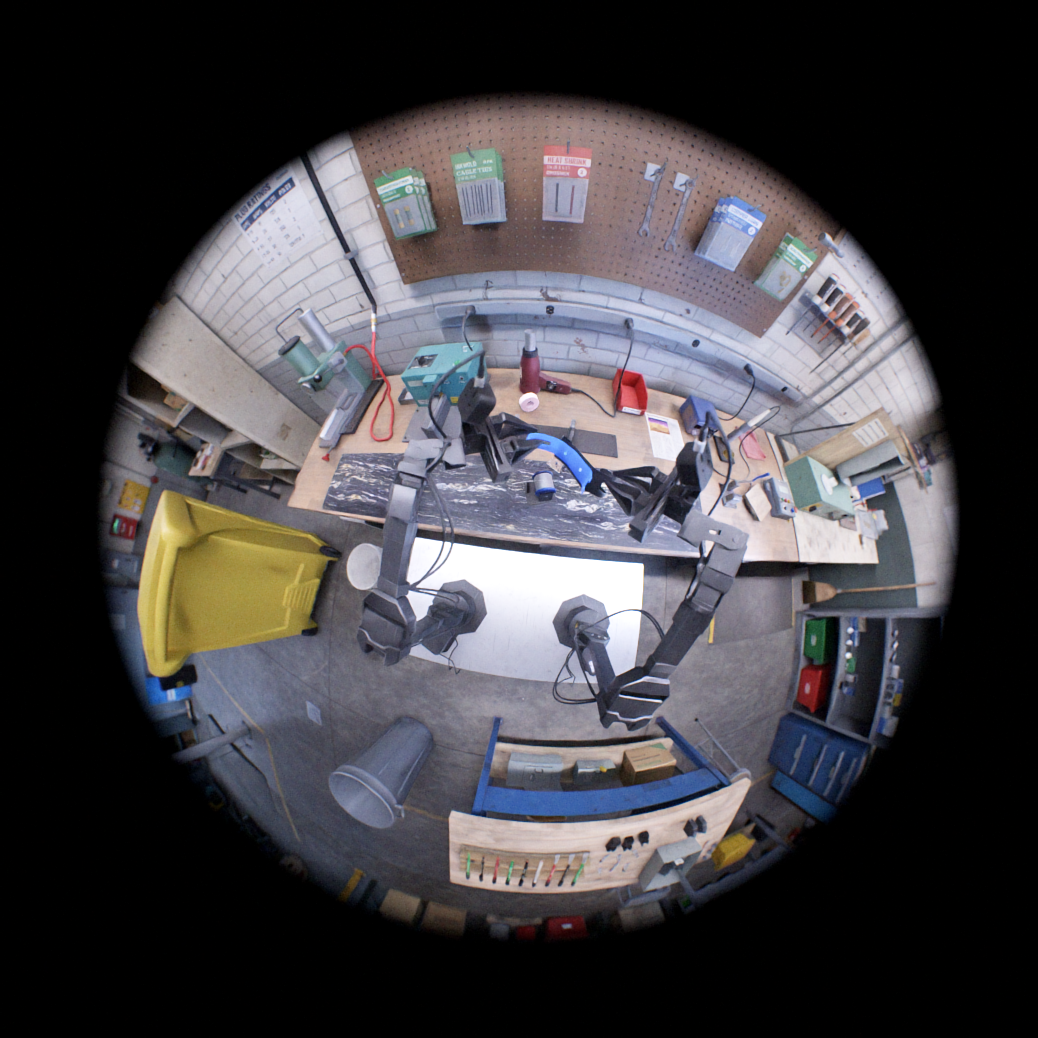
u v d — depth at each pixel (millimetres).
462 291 474
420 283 428
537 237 296
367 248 268
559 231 274
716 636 1219
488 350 721
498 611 692
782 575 1334
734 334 415
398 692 1141
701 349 509
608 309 497
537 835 312
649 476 287
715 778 413
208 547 407
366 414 730
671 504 246
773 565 1370
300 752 793
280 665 1087
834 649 745
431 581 720
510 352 726
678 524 582
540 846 286
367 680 1150
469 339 668
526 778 751
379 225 212
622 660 633
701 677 1139
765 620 1212
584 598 695
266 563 767
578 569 732
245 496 1636
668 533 574
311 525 1512
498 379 760
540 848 281
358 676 1153
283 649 1143
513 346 697
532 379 659
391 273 372
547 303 498
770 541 560
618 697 241
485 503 603
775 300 226
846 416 378
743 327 363
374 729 1018
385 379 632
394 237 252
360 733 989
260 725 786
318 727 943
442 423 665
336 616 1287
